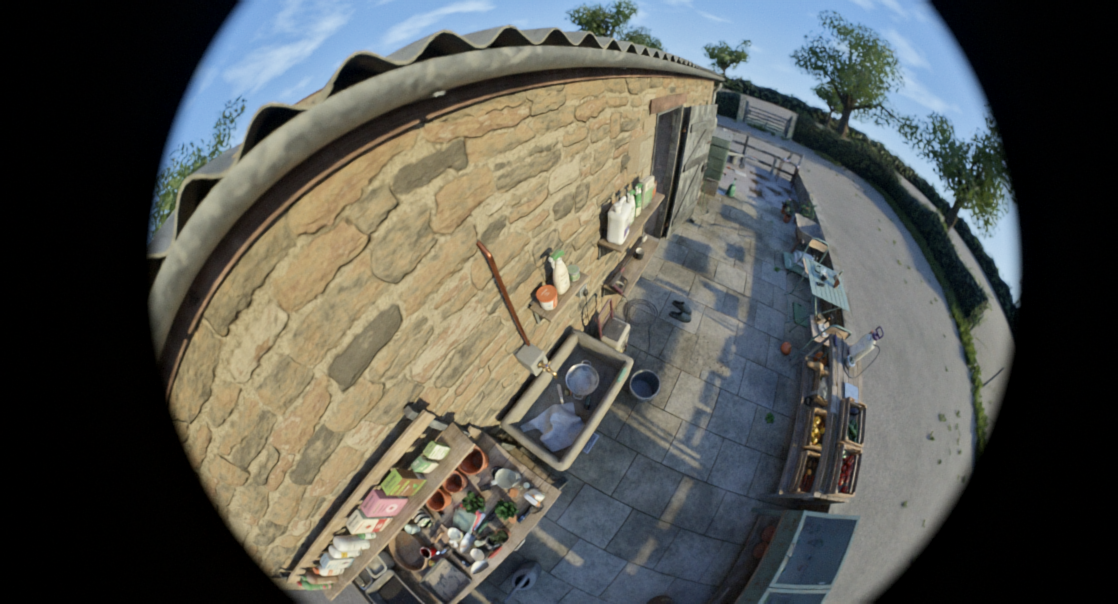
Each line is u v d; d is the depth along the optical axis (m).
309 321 0.352
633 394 2.003
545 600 0.767
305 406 0.328
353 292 0.462
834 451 0.875
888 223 4.735
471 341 0.968
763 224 4.113
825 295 1.995
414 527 0.688
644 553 1.118
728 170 5.895
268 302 0.238
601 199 1.511
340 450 0.439
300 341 0.327
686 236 3.841
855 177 8.054
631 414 2.076
